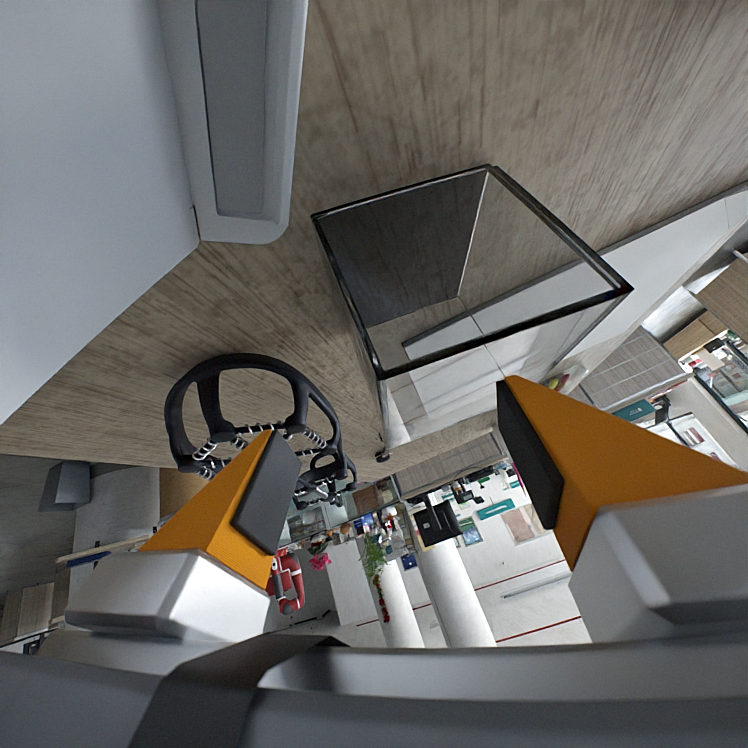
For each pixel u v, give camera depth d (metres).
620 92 0.094
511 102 0.087
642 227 0.171
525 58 0.078
